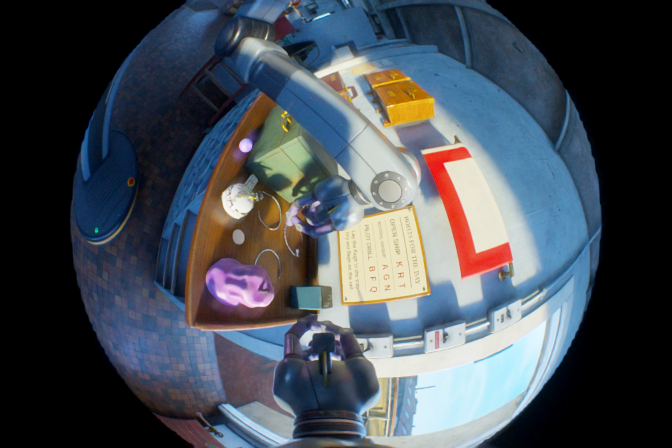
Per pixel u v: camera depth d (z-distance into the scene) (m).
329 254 0.546
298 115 0.185
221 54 0.137
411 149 0.562
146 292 0.428
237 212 0.279
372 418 0.937
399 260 0.438
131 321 0.229
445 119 0.544
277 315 0.358
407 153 0.221
